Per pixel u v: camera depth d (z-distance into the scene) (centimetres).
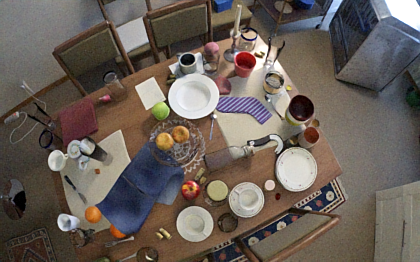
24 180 164.4
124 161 98.7
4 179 162.5
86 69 119.7
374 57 159.7
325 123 190.9
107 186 94.6
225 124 105.7
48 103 191.2
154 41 122.7
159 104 100.1
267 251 77.6
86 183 94.5
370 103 200.2
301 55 214.8
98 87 197.3
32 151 174.3
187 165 99.2
